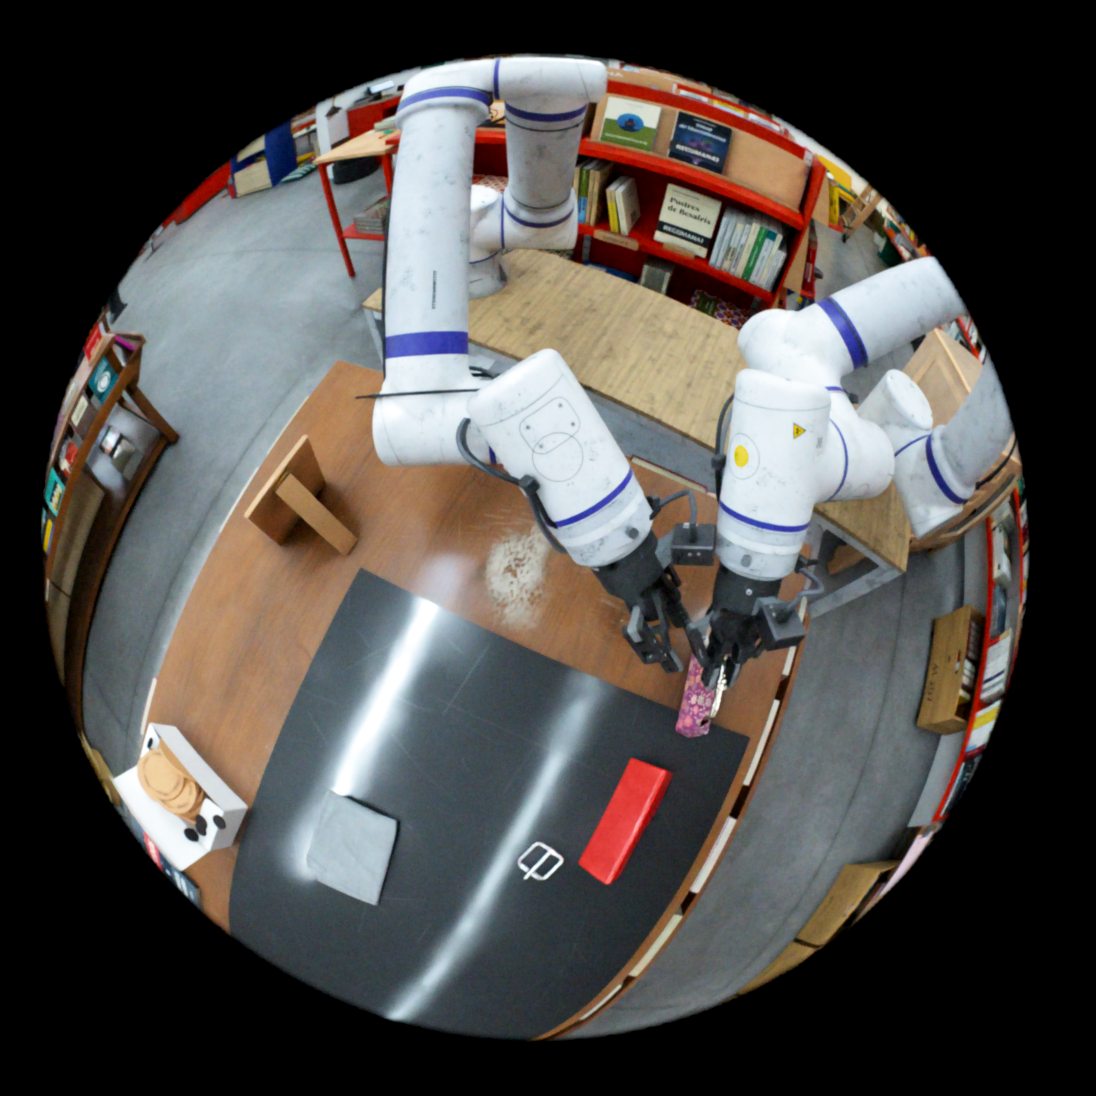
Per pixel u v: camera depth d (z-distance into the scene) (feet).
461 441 1.552
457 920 1.592
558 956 1.516
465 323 1.613
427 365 1.560
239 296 7.170
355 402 2.535
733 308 5.482
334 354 6.364
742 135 2.856
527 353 3.343
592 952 1.523
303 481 2.016
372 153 4.205
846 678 4.763
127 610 4.874
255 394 6.137
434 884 1.663
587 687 2.007
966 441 1.587
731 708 1.976
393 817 1.777
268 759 1.840
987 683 2.984
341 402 2.537
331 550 2.219
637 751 1.906
